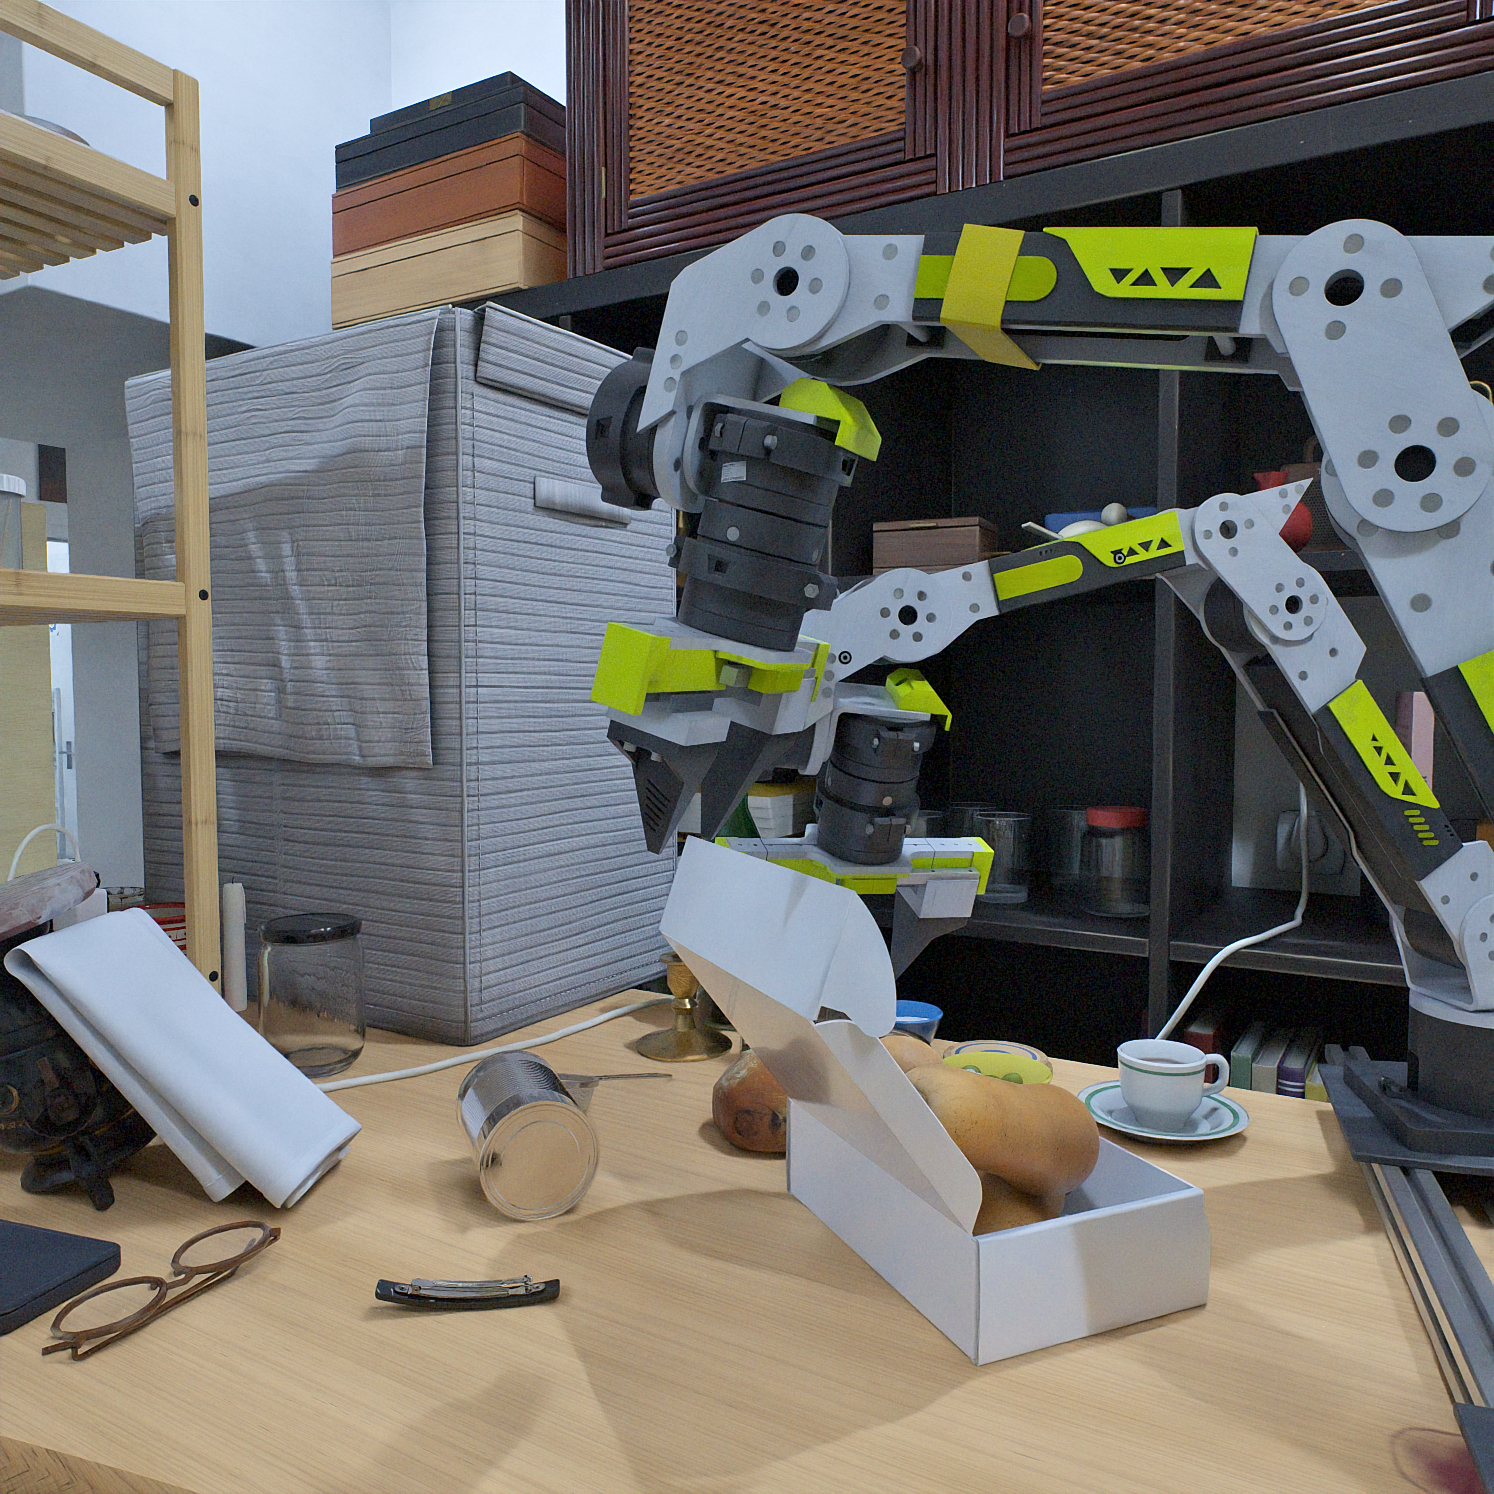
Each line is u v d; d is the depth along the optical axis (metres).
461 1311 0.632
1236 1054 1.128
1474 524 0.382
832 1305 0.638
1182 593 0.788
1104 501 1.477
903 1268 0.643
